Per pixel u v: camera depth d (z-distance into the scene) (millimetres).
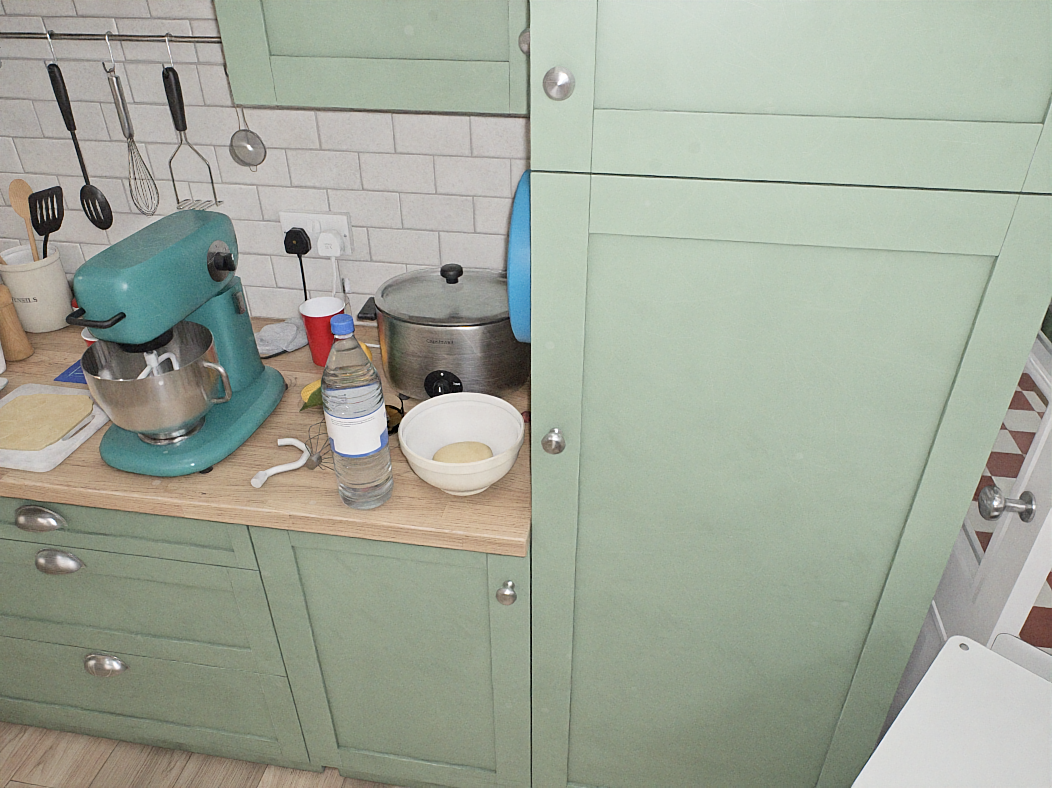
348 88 1144
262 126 1528
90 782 1793
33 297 1669
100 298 1142
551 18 810
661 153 865
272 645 1466
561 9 804
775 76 812
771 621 1231
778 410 1024
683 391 1033
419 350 1389
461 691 1459
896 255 890
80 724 1740
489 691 1445
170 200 1648
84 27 1481
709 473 1097
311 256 1665
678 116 841
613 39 819
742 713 1360
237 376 1434
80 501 1277
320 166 1552
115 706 1690
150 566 1401
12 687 1718
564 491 1148
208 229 1293
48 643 1588
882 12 766
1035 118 793
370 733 1583
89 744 1873
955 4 752
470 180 1516
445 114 1458
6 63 1545
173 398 1221
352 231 1618
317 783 1788
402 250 1622
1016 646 1085
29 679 1689
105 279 1135
